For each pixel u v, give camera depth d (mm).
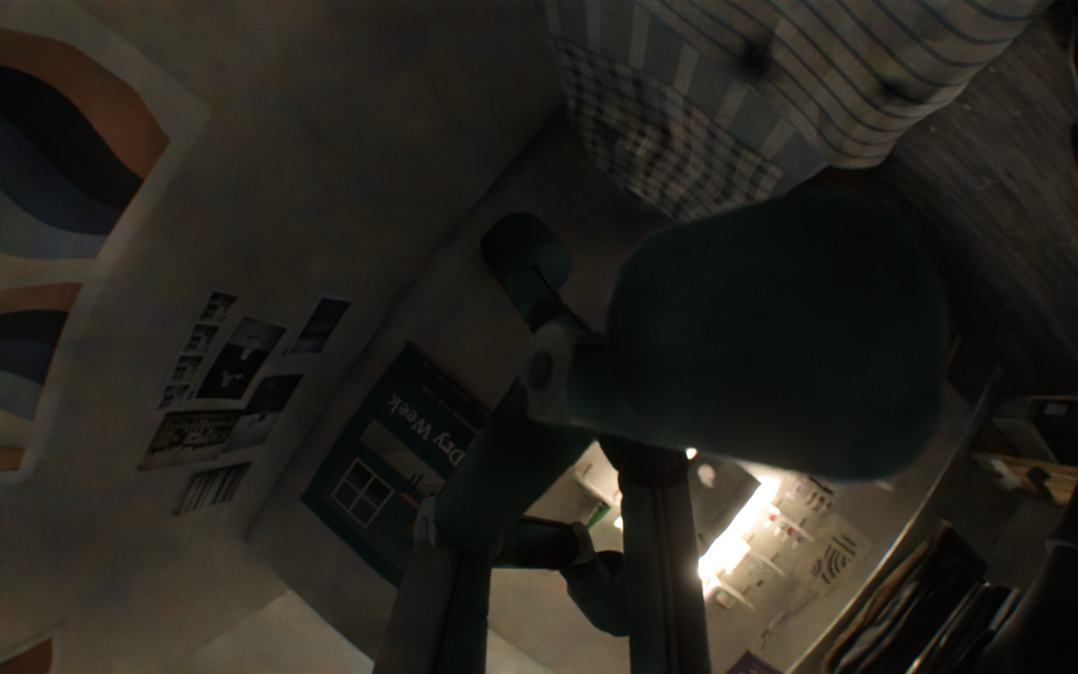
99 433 339
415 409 773
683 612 76
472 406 762
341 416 793
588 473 2024
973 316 1359
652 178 596
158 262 315
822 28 217
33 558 292
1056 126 577
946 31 150
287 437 743
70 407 290
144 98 210
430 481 766
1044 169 688
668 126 455
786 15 228
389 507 769
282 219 427
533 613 2007
